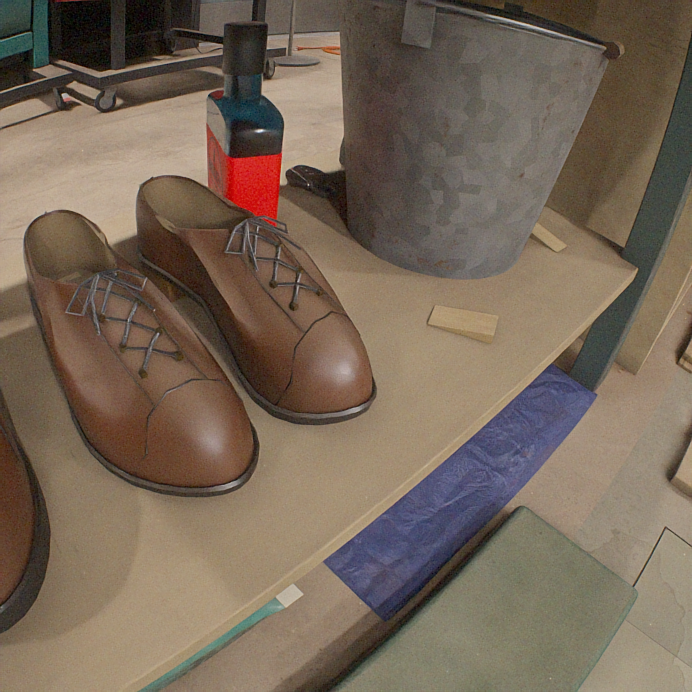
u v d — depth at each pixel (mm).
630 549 565
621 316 683
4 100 1404
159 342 324
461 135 429
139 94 1766
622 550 564
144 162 1249
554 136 439
